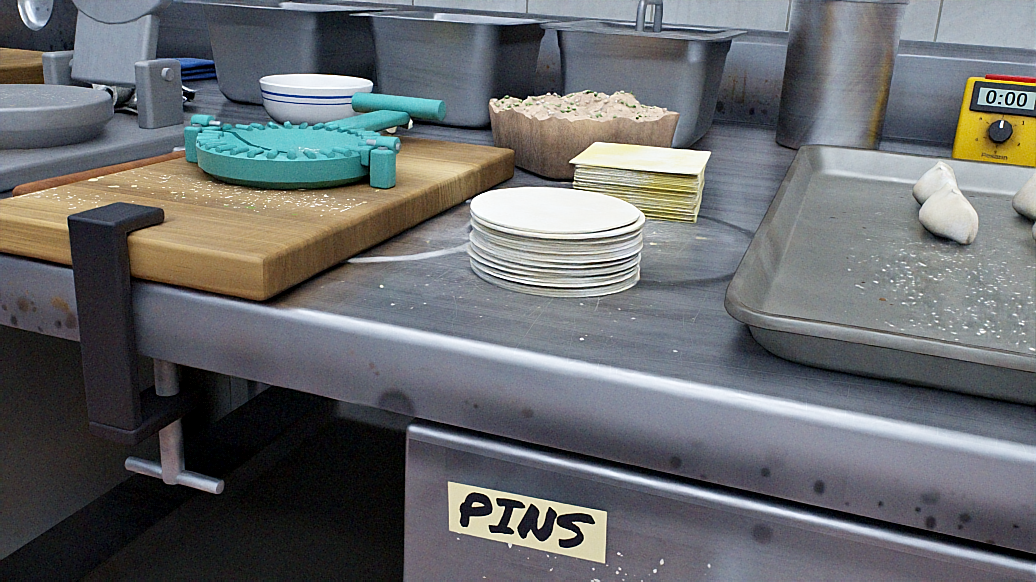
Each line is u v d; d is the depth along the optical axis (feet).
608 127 2.224
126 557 2.730
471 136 2.795
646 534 1.236
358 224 1.552
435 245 1.664
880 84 2.757
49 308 1.491
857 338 1.127
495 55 2.806
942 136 3.167
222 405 4.793
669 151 2.108
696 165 1.956
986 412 1.115
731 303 1.212
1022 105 2.733
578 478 1.250
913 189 2.159
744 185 2.319
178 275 1.369
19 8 4.168
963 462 1.059
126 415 1.446
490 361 1.238
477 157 2.095
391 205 1.658
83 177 1.851
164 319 1.412
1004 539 1.062
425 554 1.375
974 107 2.788
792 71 2.842
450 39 2.800
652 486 1.215
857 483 1.106
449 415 1.284
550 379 1.213
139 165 1.987
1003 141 2.747
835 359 1.179
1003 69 3.053
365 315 1.320
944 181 2.071
